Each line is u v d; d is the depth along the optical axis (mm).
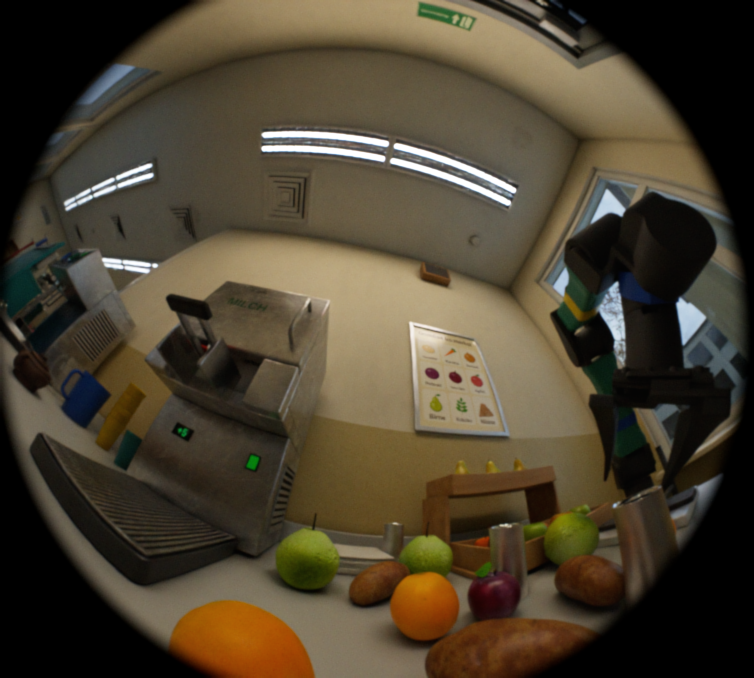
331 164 1432
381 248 1958
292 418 352
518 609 62
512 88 694
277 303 452
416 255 1967
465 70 710
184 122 933
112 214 1449
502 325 1376
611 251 96
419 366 890
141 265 2125
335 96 1001
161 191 1432
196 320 353
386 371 835
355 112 1103
